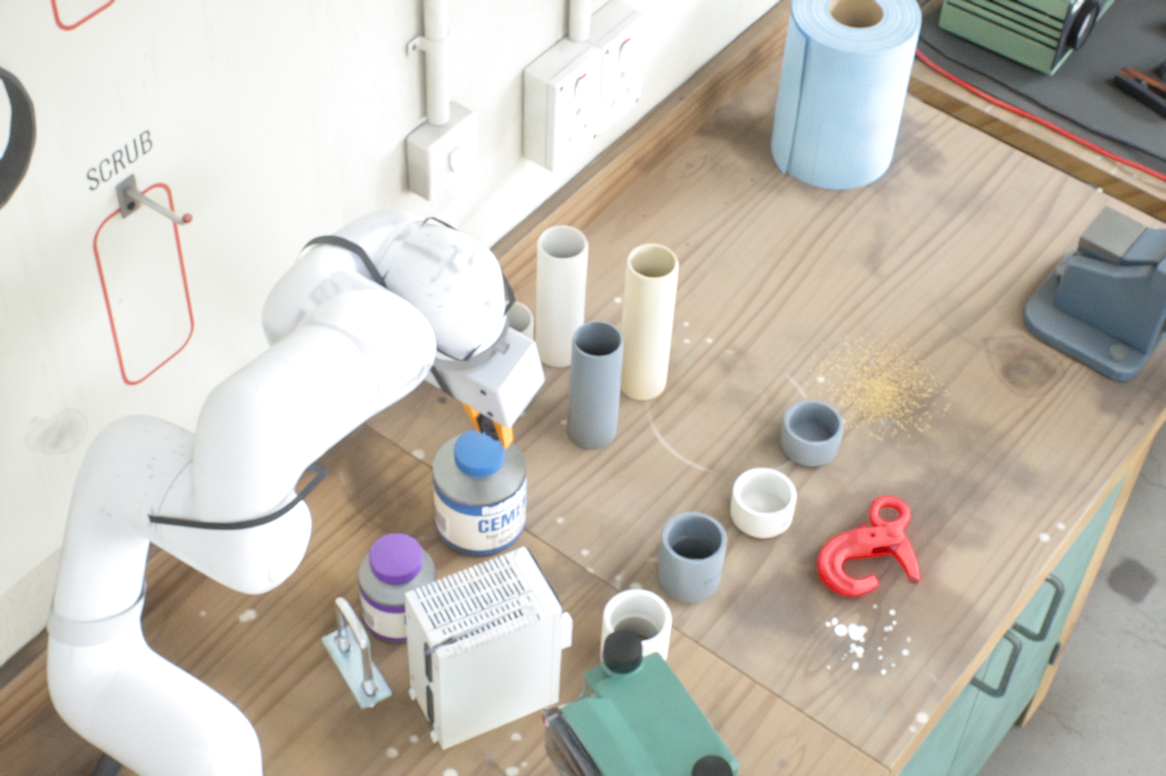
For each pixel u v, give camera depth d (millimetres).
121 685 1396
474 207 1936
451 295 1379
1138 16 2472
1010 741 2751
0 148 1282
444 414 1943
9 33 1236
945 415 1967
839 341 2030
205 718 1381
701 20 2151
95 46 1308
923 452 1934
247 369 1259
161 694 1392
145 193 1433
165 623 1767
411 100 1738
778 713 1728
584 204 2090
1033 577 1837
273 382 1245
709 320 2042
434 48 1690
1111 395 1994
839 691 1746
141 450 1307
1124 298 1979
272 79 1492
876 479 1909
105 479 1311
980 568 1842
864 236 2135
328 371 1272
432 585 1626
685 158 2208
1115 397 1992
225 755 1374
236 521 1255
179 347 1572
